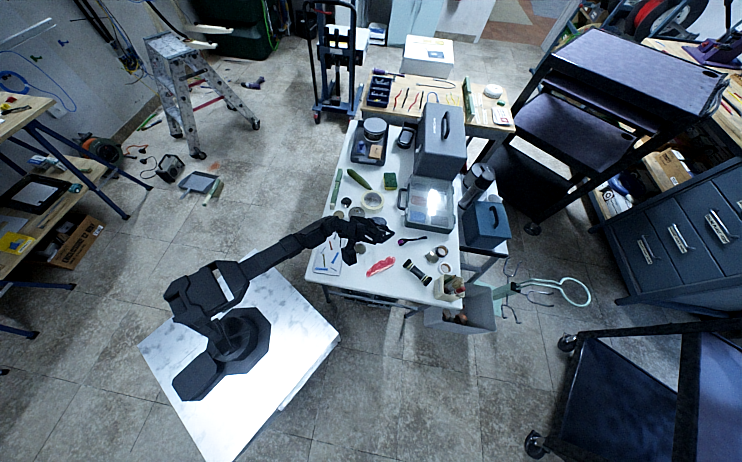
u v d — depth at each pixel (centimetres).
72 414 120.2
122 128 216.5
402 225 101.0
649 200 149.1
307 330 78.7
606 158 134.3
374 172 115.8
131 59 221.8
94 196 187.8
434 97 139.7
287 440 118.2
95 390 125.5
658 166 152.5
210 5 254.9
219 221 180.1
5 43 143.0
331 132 236.1
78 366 130.6
